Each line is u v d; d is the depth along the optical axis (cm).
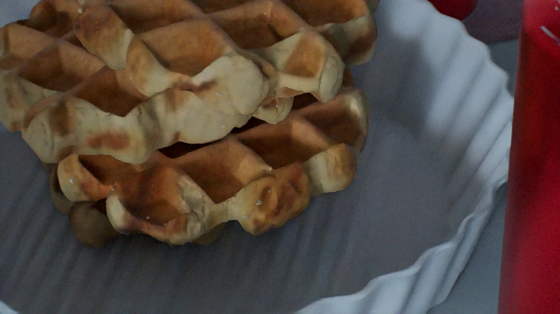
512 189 35.6
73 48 42.1
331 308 35.9
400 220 44.4
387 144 47.8
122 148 39.6
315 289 41.7
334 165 41.0
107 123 39.5
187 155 40.7
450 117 46.7
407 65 48.7
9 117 41.0
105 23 39.7
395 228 44.1
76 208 42.9
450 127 46.3
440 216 44.5
